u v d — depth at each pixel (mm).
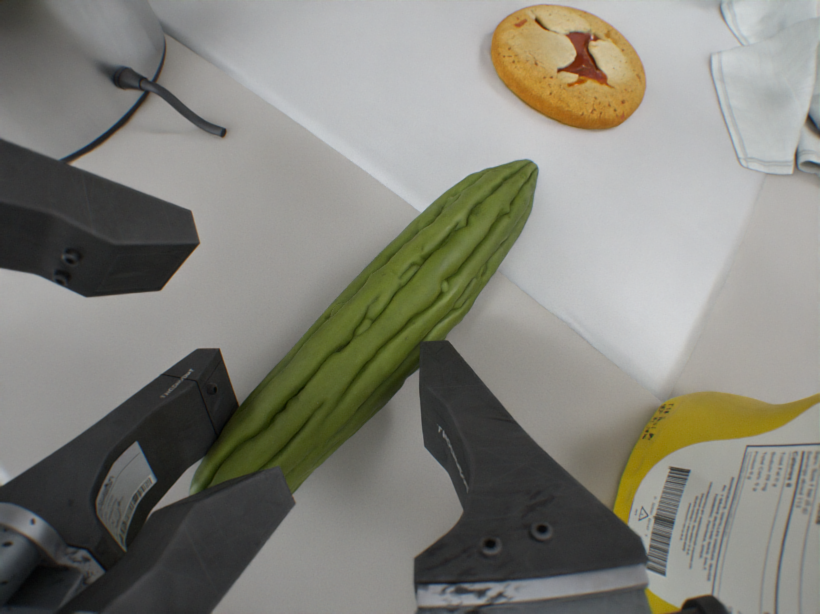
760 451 96
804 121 208
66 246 75
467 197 152
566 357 173
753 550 83
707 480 112
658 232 192
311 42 211
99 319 163
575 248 186
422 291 136
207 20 213
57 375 154
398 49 213
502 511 79
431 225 145
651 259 188
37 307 161
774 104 215
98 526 75
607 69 205
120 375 157
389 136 196
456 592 65
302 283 174
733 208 201
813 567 68
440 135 198
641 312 180
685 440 132
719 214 199
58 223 70
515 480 85
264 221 180
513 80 201
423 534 150
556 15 212
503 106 206
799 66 206
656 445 144
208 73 202
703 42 241
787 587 71
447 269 139
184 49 206
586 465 161
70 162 183
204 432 127
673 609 104
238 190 183
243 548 71
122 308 165
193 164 186
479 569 68
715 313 183
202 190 182
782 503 81
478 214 151
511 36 204
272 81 202
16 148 65
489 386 167
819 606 65
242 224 179
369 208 185
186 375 125
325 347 130
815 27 200
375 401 134
